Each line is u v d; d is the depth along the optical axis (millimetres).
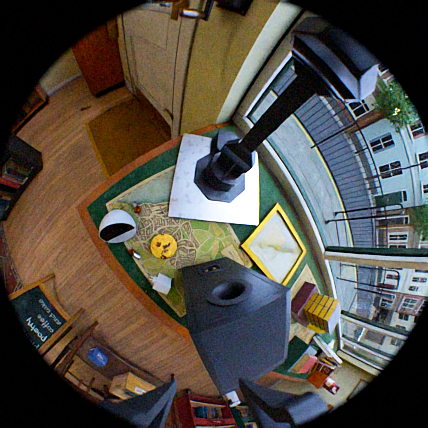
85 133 736
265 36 119
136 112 932
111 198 342
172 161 422
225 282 243
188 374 795
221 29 134
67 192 670
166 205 403
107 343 606
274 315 152
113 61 488
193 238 421
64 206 653
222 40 168
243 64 214
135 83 728
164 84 517
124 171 364
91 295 664
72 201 690
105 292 721
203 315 151
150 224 380
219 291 226
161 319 350
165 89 541
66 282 579
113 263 325
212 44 193
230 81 287
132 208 365
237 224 478
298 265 572
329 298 407
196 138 448
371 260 306
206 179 432
